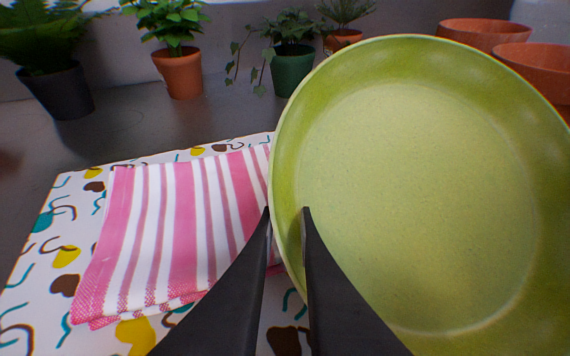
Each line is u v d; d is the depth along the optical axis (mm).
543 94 263
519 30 420
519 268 167
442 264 162
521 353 139
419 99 190
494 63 177
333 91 176
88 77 546
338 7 600
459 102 194
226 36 590
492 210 175
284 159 153
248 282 88
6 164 355
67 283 216
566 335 139
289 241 139
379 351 65
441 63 185
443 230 168
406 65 186
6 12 389
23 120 457
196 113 463
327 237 156
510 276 165
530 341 143
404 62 185
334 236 157
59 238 252
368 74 183
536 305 155
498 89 184
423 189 173
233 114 457
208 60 607
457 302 157
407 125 183
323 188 164
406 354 64
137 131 417
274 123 428
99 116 462
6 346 181
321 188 164
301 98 157
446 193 175
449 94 194
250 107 477
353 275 153
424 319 151
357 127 178
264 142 378
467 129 189
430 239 165
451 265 162
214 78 602
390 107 185
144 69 573
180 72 471
